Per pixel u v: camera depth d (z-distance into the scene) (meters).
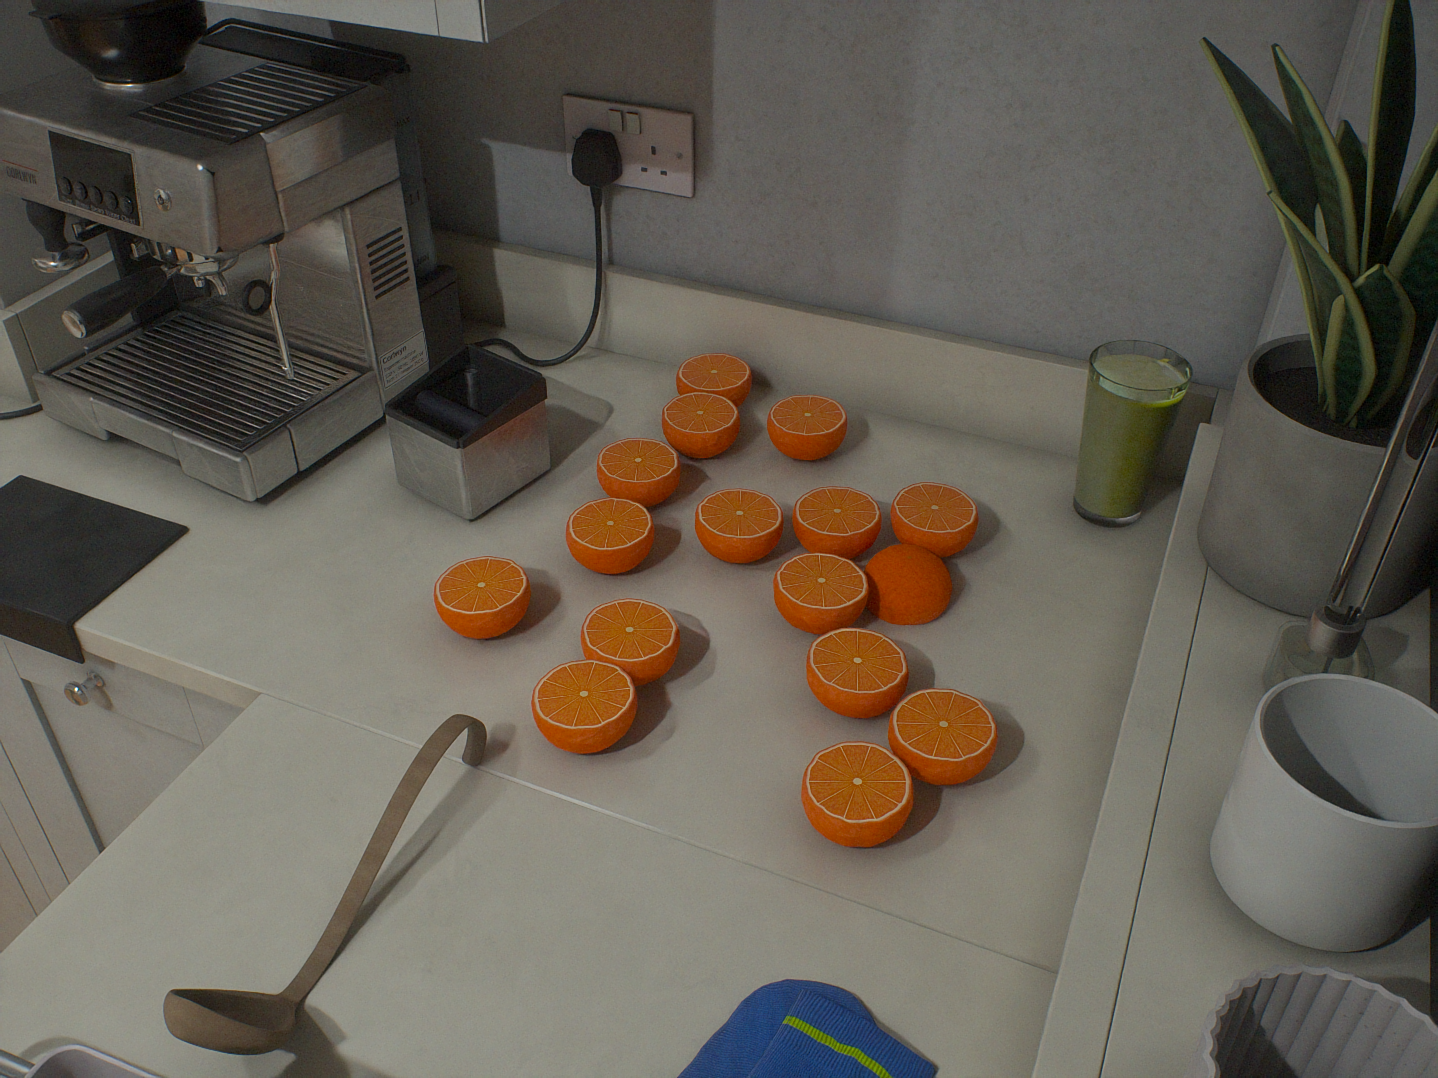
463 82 1.380
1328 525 0.844
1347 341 0.809
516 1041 0.807
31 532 1.202
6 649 1.242
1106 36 1.096
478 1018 0.819
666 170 1.331
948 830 0.939
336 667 1.070
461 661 1.077
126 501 1.251
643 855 0.920
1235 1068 0.598
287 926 0.872
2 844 1.531
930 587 1.103
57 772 1.354
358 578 1.161
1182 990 0.668
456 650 1.087
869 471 1.296
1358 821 0.614
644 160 1.335
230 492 1.232
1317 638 0.791
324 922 0.875
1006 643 1.097
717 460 1.310
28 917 1.636
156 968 0.847
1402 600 0.898
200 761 0.989
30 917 1.634
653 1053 0.801
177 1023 0.724
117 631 1.104
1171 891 0.716
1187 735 0.809
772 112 1.257
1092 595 1.146
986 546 1.201
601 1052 0.801
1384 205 0.794
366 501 1.253
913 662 1.078
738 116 1.274
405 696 1.044
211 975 0.843
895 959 0.854
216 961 0.851
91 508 1.232
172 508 1.243
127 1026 0.814
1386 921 0.660
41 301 1.366
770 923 0.876
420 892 0.895
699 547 1.198
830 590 1.083
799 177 1.285
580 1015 0.821
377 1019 0.818
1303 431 0.822
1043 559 1.186
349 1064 0.794
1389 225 0.815
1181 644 0.875
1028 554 1.192
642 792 0.966
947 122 1.193
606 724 0.961
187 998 0.778
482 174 1.438
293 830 0.937
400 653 1.084
